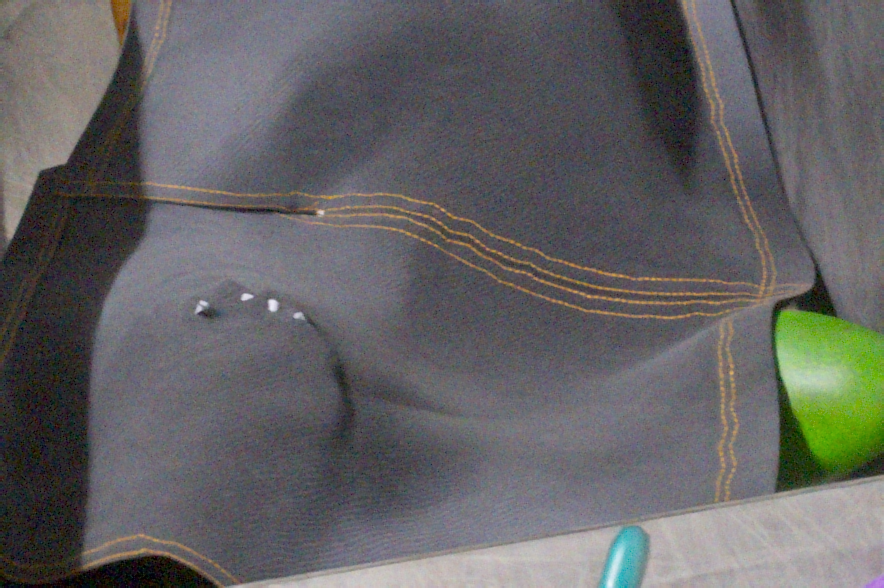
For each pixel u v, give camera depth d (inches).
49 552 28.87
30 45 37.81
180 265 31.91
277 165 34.38
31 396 30.78
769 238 35.78
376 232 34.28
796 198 36.07
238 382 29.55
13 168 36.53
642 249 34.72
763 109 37.19
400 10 33.99
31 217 34.69
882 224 32.64
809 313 32.63
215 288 30.59
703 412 31.64
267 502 28.89
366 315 33.24
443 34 34.10
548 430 32.37
